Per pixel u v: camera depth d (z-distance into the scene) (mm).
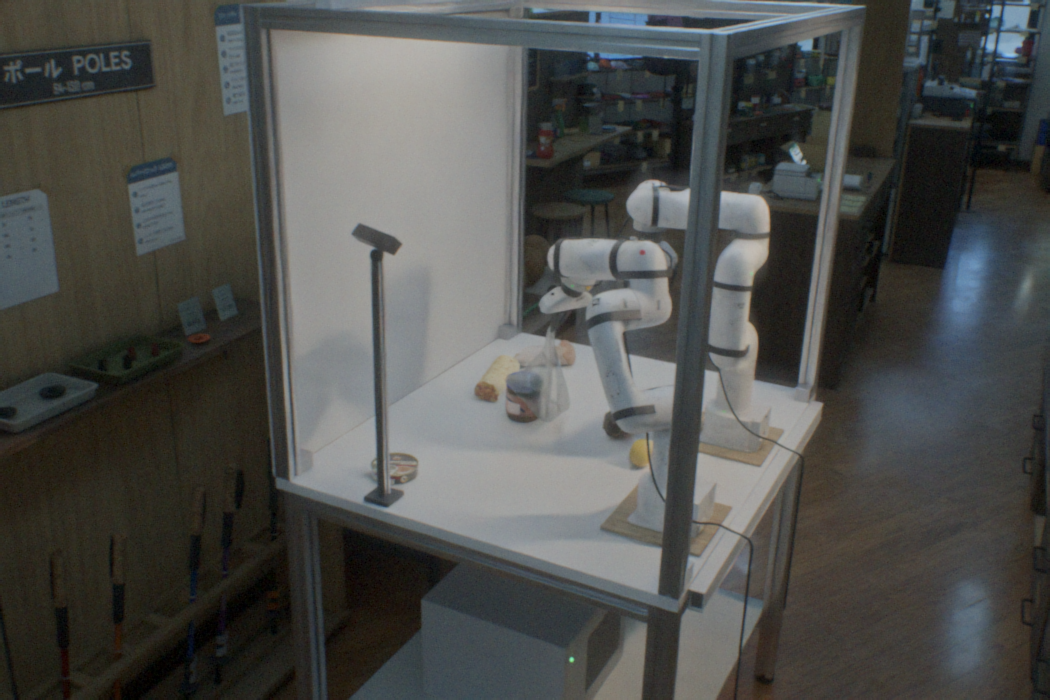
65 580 2274
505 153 2839
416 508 2084
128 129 2476
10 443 2078
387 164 2350
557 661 2311
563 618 2392
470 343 2858
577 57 6293
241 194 2890
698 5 2481
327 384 2298
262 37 1862
